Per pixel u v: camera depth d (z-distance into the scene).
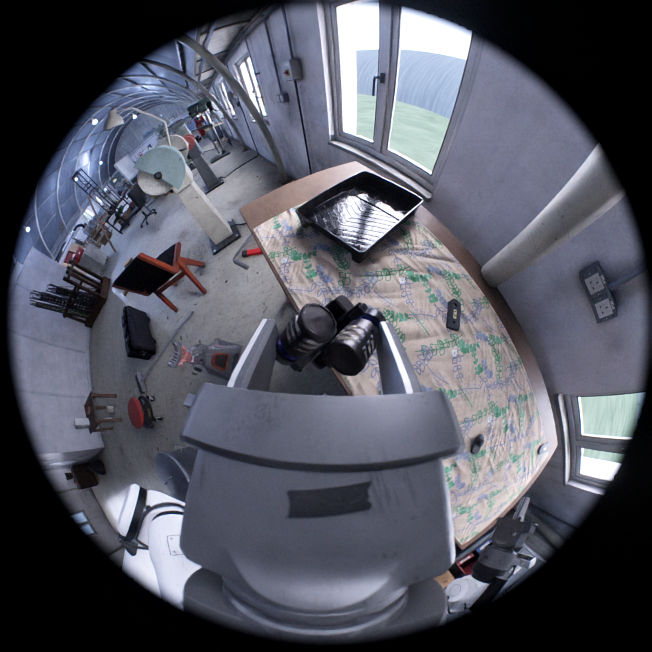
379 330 0.114
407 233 0.502
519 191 0.261
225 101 1.537
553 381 0.371
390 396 0.054
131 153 4.554
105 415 1.160
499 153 0.230
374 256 0.483
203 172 1.765
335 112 0.647
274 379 1.246
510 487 0.233
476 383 0.366
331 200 0.535
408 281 0.456
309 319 0.091
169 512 0.062
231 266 1.554
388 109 0.434
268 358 0.098
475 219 0.502
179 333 1.409
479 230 0.516
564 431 0.262
